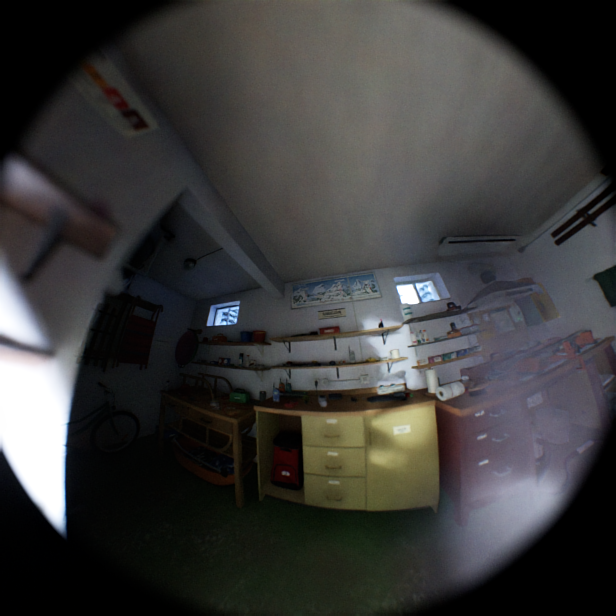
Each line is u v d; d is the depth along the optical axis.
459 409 0.472
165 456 0.788
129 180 0.244
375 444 0.635
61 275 0.117
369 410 0.735
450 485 0.360
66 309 0.128
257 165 0.615
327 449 0.694
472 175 0.492
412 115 0.332
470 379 0.790
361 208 0.904
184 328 2.020
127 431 0.792
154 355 1.431
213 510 0.431
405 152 0.507
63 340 0.115
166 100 0.219
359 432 0.698
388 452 0.588
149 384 1.255
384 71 0.201
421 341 1.045
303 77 0.255
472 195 0.612
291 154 0.576
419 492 0.401
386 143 0.486
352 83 0.265
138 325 1.146
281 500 0.601
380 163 0.594
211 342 1.570
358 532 0.331
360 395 1.087
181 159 0.426
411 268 1.517
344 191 0.789
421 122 0.348
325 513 0.493
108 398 0.745
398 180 0.671
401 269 1.550
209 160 0.534
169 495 0.423
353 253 1.386
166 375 1.531
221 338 1.628
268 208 0.898
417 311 1.304
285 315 1.711
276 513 0.494
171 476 0.592
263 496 0.628
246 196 0.790
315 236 1.176
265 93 0.303
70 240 0.121
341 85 0.277
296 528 0.390
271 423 1.065
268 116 0.394
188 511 0.365
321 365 1.297
